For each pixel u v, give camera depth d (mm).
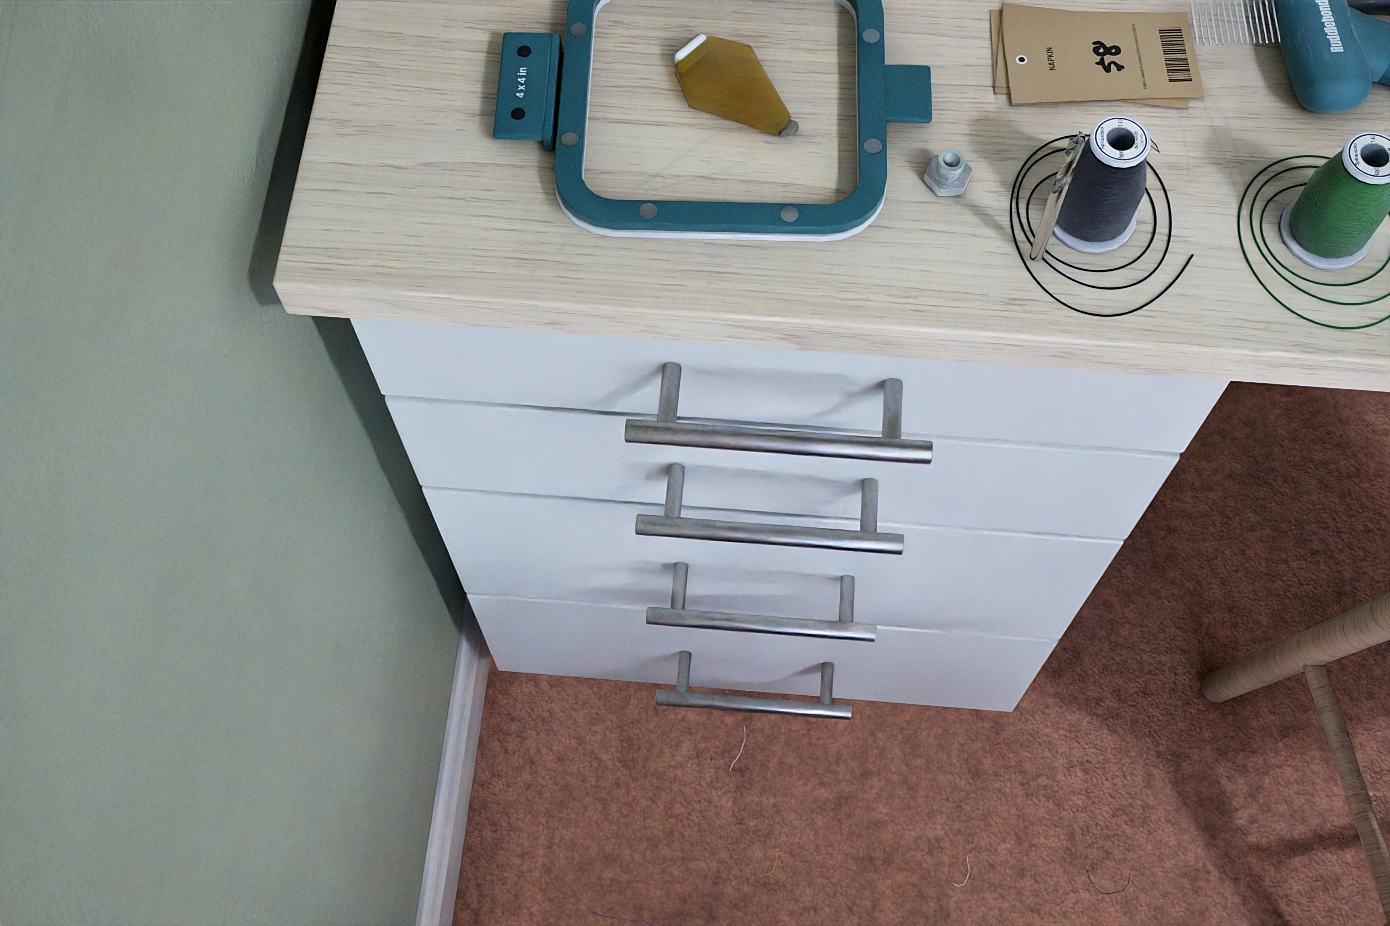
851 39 751
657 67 745
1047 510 917
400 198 716
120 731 617
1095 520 924
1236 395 1507
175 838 687
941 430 832
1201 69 741
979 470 874
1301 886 1317
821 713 1204
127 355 597
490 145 728
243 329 726
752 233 702
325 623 904
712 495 939
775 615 1130
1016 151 723
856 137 727
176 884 693
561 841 1339
